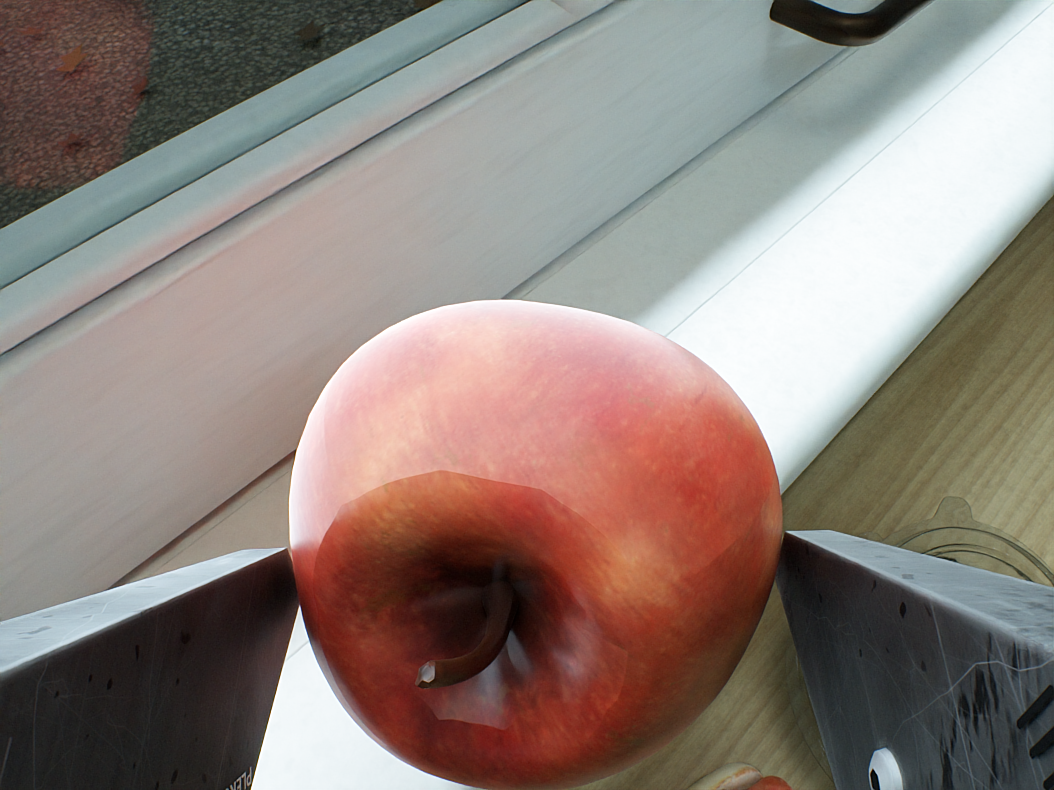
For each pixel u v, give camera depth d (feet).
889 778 0.238
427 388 0.304
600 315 0.364
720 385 0.342
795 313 0.756
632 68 0.708
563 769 0.308
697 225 0.835
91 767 0.202
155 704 0.237
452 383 0.303
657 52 0.721
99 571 0.590
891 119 0.934
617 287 0.786
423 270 0.663
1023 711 0.171
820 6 0.794
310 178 0.539
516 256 0.751
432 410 0.297
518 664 0.321
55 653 0.190
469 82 0.596
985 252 0.811
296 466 0.337
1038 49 1.016
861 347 0.728
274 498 0.657
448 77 0.572
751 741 1.158
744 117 0.926
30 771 0.178
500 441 0.286
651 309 0.766
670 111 0.798
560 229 0.779
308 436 0.331
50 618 0.227
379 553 0.299
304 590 0.322
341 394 0.326
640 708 0.293
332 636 0.316
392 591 0.314
